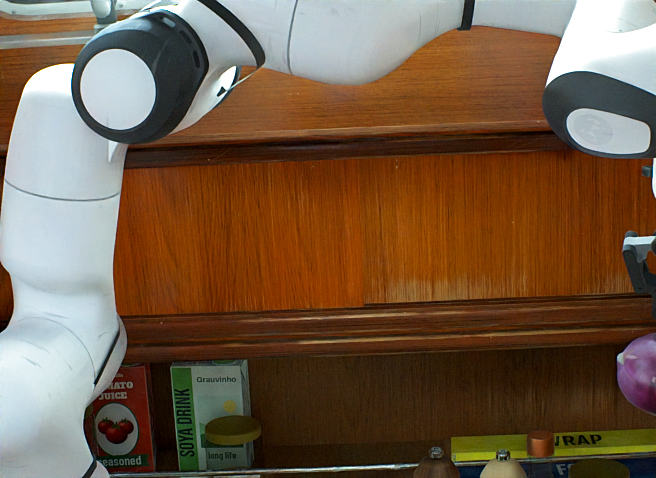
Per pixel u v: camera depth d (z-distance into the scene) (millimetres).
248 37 1189
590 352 1967
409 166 1637
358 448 1987
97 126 1200
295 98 1480
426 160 1635
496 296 1674
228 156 1596
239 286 1665
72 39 1406
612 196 1641
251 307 1671
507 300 1661
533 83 1468
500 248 1659
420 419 1996
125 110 1182
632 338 1641
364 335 1658
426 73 1458
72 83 1201
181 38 1191
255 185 1635
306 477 1900
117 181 1318
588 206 1645
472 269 1666
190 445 1900
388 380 1982
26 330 1342
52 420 1299
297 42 1189
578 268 1664
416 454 1957
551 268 1664
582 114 1145
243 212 1643
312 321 1643
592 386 1979
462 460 1825
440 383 1982
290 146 1592
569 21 1217
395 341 1647
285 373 1982
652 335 1408
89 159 1281
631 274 1315
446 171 1638
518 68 1453
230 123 1503
